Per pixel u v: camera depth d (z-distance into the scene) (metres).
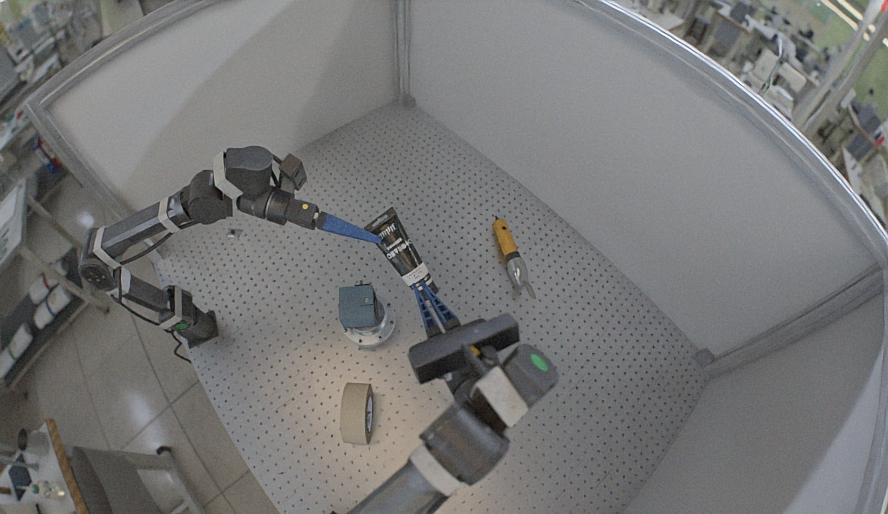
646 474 0.694
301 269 0.929
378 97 1.234
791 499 0.270
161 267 0.906
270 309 0.868
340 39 0.939
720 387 0.724
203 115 0.805
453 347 0.370
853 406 0.265
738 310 0.684
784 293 0.552
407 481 0.293
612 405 0.784
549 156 0.945
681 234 0.733
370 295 0.750
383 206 1.043
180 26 0.583
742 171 0.525
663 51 0.492
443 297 0.910
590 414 0.774
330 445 0.718
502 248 0.959
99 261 0.448
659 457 0.714
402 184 1.088
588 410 0.778
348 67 1.042
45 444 0.549
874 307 0.319
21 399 1.157
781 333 0.562
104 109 0.568
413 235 0.998
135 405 1.312
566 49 0.689
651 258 0.851
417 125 1.232
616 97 0.671
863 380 0.271
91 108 0.537
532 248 0.996
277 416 0.739
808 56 2.573
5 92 1.593
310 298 0.890
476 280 0.938
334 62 0.991
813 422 0.334
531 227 1.032
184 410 1.343
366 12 0.920
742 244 0.602
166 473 1.181
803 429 0.347
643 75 0.587
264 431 0.718
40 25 2.161
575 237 1.023
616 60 0.613
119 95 0.579
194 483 1.184
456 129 1.198
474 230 1.016
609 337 0.873
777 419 0.431
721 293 0.709
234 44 0.724
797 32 4.593
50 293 1.339
